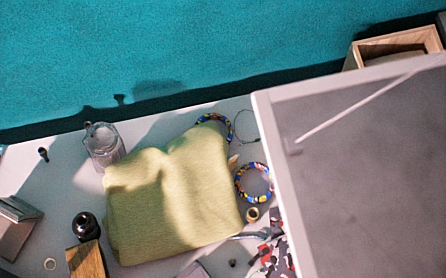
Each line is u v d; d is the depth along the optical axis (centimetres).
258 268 137.5
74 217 134.5
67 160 145.0
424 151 55.2
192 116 149.3
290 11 136.3
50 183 143.1
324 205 53.3
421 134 55.7
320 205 53.3
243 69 152.4
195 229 136.6
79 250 127.4
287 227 52.6
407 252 52.1
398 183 54.1
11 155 145.1
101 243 138.7
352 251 52.1
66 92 143.1
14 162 144.6
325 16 141.1
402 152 55.1
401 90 57.1
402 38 146.5
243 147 146.9
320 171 54.3
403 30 154.4
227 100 150.9
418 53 148.9
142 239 134.6
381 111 56.4
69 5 118.2
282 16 137.2
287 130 55.6
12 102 141.6
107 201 140.0
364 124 55.9
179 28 132.2
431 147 55.3
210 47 140.9
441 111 56.5
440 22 150.3
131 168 138.4
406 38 146.9
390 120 56.1
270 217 141.1
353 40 152.8
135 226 135.4
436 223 53.0
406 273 51.5
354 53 143.9
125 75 142.7
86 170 144.3
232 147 146.8
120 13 123.6
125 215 136.3
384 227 52.8
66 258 137.4
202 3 126.8
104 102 150.5
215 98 161.4
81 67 136.1
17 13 116.9
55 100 144.9
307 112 56.2
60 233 139.3
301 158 54.7
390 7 144.3
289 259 137.4
